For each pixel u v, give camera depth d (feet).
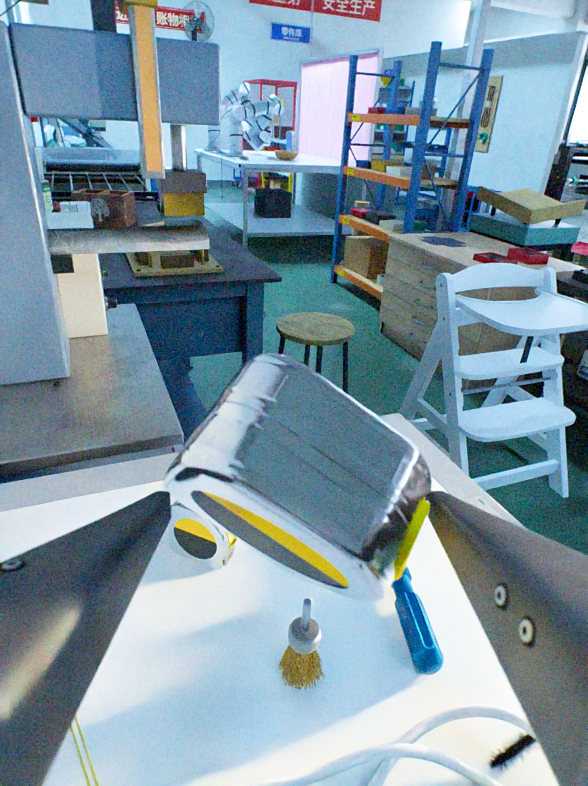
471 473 6.447
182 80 2.213
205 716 1.124
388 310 10.085
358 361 9.289
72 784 0.994
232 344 4.760
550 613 0.234
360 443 0.351
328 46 29.914
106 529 0.337
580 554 0.295
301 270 14.675
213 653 1.258
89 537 0.323
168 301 4.183
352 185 17.948
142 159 2.250
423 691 1.201
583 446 7.151
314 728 1.114
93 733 1.080
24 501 1.702
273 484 0.321
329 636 1.318
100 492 1.768
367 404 7.886
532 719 0.234
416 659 1.215
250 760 1.051
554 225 10.116
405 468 0.359
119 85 2.134
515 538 0.319
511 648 0.258
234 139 15.286
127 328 3.267
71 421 2.269
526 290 7.762
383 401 7.999
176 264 4.199
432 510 0.413
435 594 1.455
